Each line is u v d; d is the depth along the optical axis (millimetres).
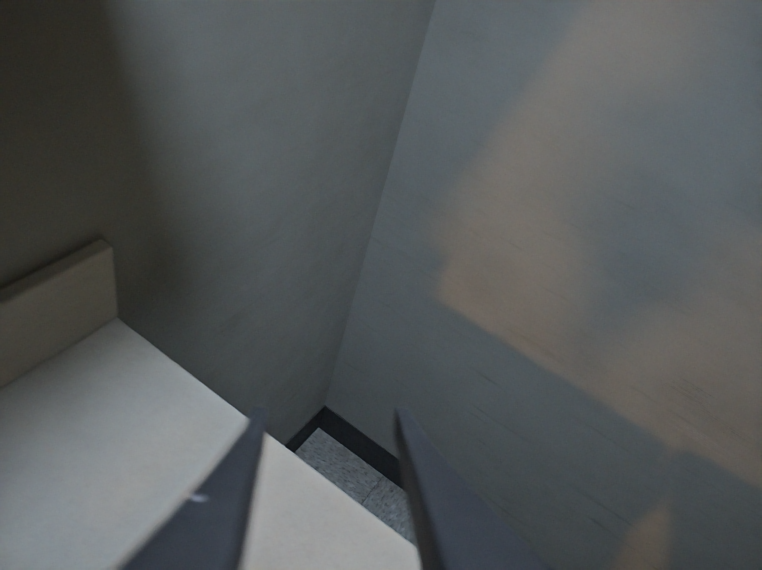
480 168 1041
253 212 830
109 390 606
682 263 930
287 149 818
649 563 1258
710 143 832
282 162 825
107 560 496
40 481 528
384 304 1323
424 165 1100
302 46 727
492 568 109
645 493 1178
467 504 131
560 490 1299
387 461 1583
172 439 584
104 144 557
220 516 122
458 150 1048
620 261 983
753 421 988
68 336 621
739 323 926
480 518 125
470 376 1285
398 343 1357
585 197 965
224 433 600
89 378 610
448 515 126
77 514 516
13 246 532
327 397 1601
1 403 571
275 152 798
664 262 945
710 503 1107
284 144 806
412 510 145
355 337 1426
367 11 804
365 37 833
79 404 588
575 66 880
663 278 958
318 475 591
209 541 114
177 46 568
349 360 1479
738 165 826
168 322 798
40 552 489
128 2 500
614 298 1020
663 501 1163
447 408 1370
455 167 1067
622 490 1206
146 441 576
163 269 730
